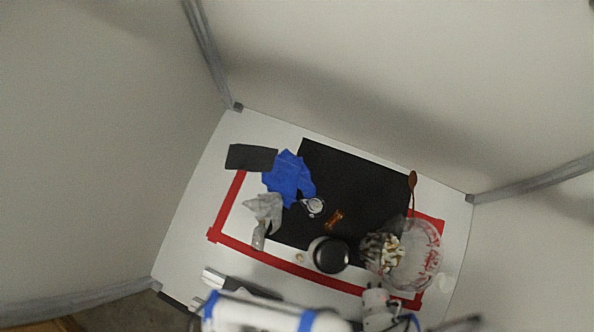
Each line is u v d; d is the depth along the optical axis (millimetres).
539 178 380
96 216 364
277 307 313
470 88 328
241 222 697
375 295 481
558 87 186
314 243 584
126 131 390
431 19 257
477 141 440
